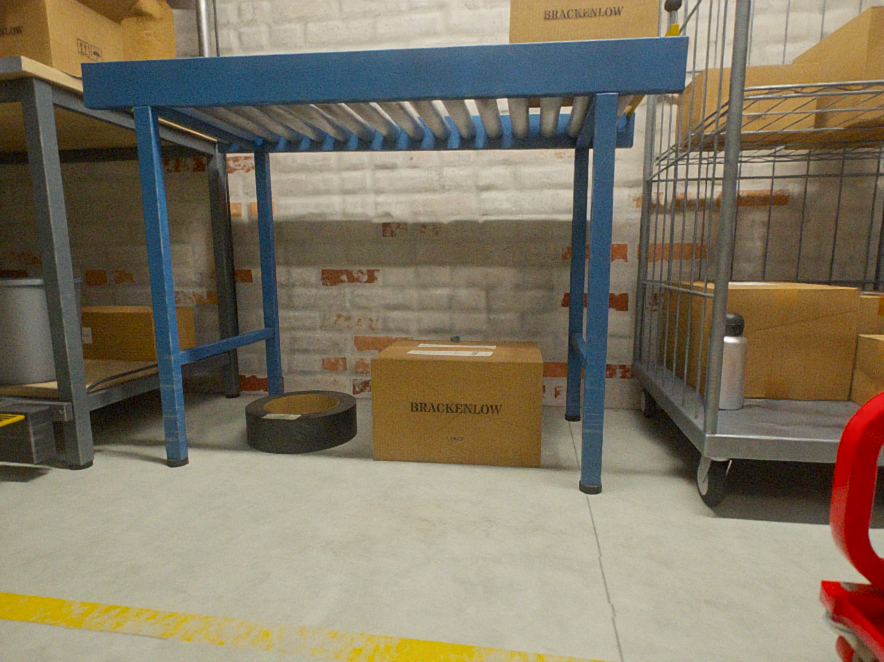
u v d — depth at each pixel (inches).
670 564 33.17
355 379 73.28
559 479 45.98
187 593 30.55
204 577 32.08
